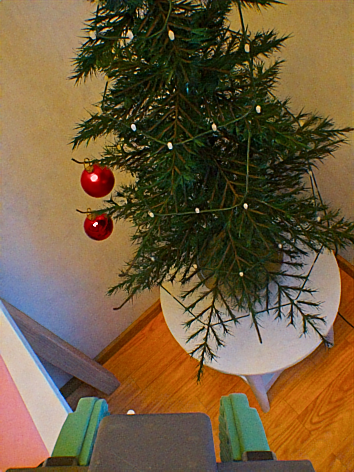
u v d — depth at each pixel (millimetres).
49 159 860
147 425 135
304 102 975
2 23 667
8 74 716
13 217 886
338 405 1223
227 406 196
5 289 987
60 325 1188
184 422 136
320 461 1174
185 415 140
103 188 701
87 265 1113
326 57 827
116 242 1132
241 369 907
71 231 1010
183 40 407
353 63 784
